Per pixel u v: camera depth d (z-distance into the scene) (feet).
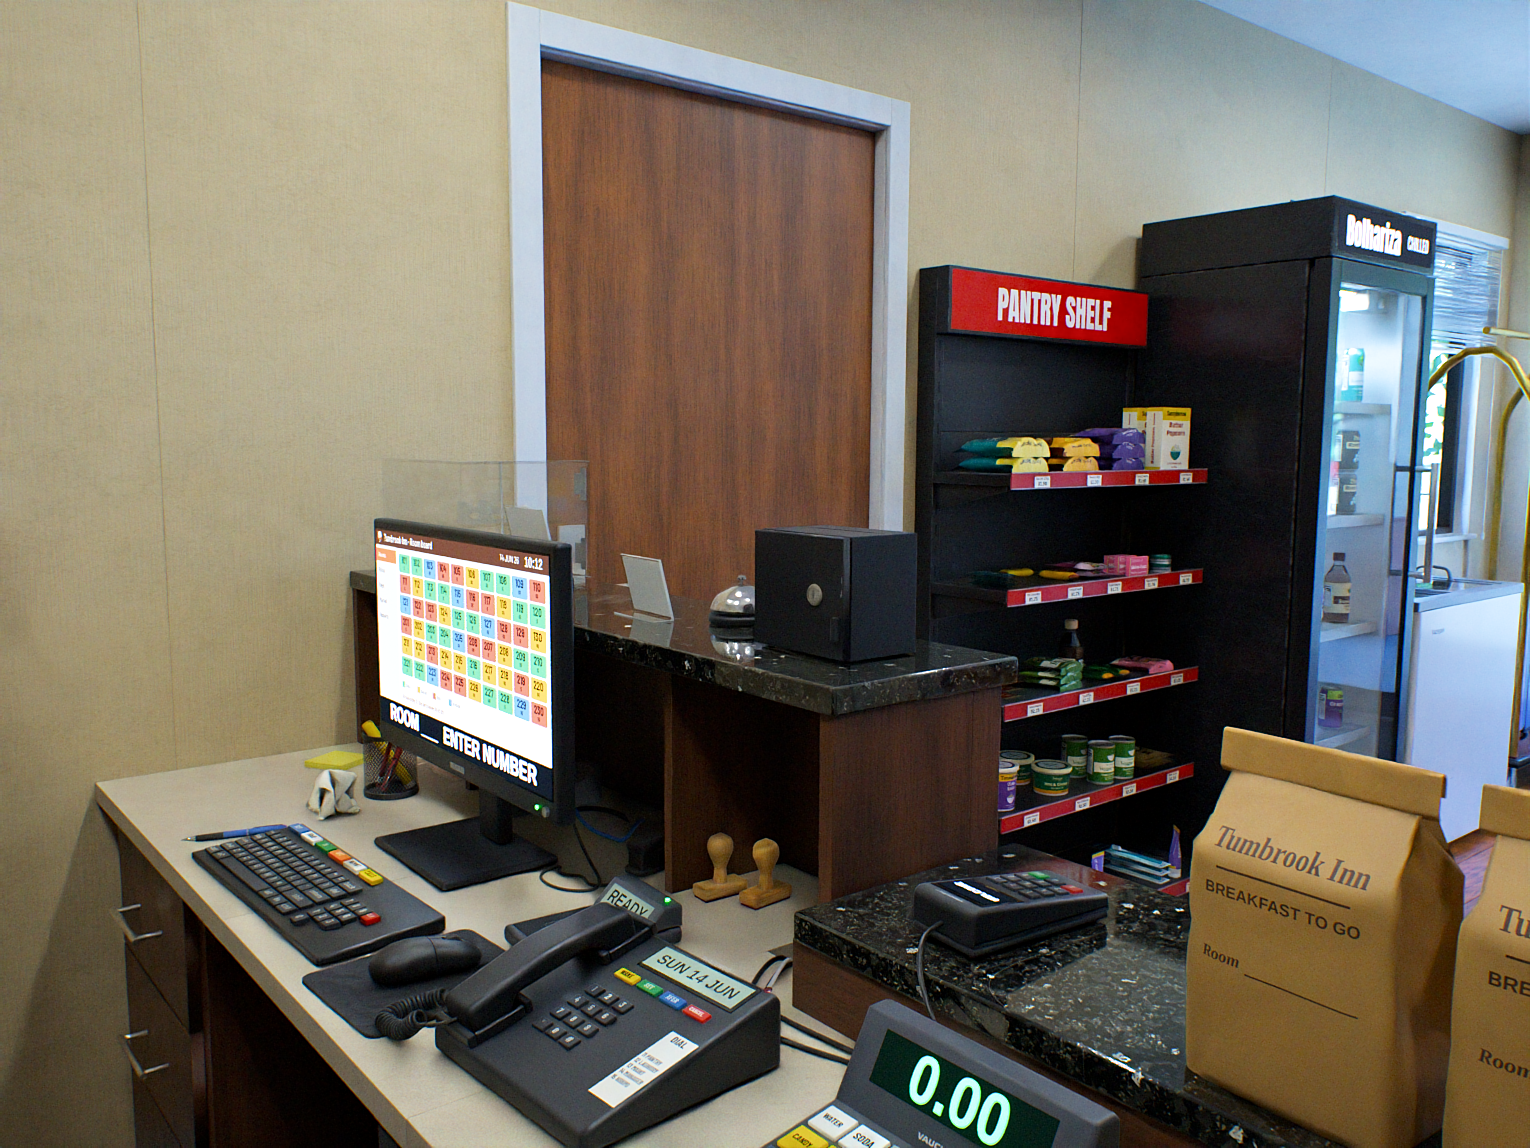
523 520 5.977
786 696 4.019
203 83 6.336
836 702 3.845
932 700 4.156
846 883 3.975
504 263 7.493
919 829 4.175
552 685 4.493
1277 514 10.537
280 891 4.668
